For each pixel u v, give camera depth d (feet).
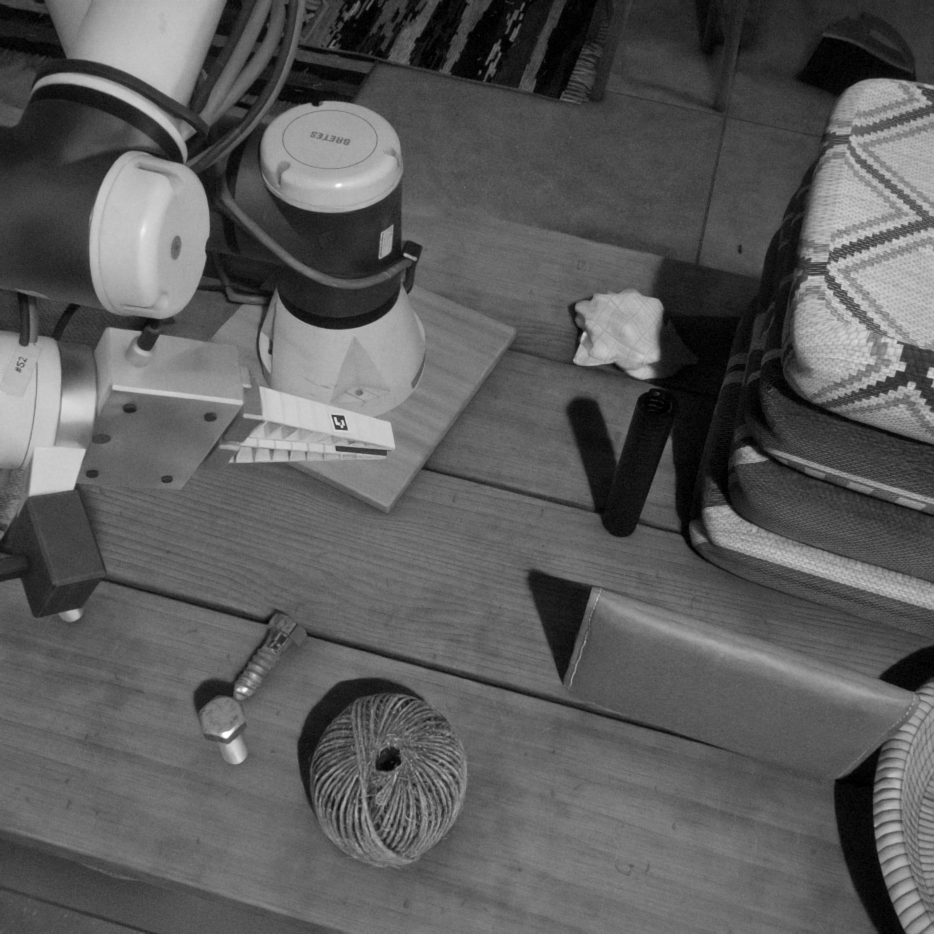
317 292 2.255
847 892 1.994
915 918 1.813
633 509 2.339
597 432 2.615
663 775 2.104
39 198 1.228
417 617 2.273
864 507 2.073
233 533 2.364
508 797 2.054
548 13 8.035
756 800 2.087
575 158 7.036
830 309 1.828
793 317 1.859
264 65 1.442
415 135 7.055
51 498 1.436
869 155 2.119
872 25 7.222
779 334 2.074
